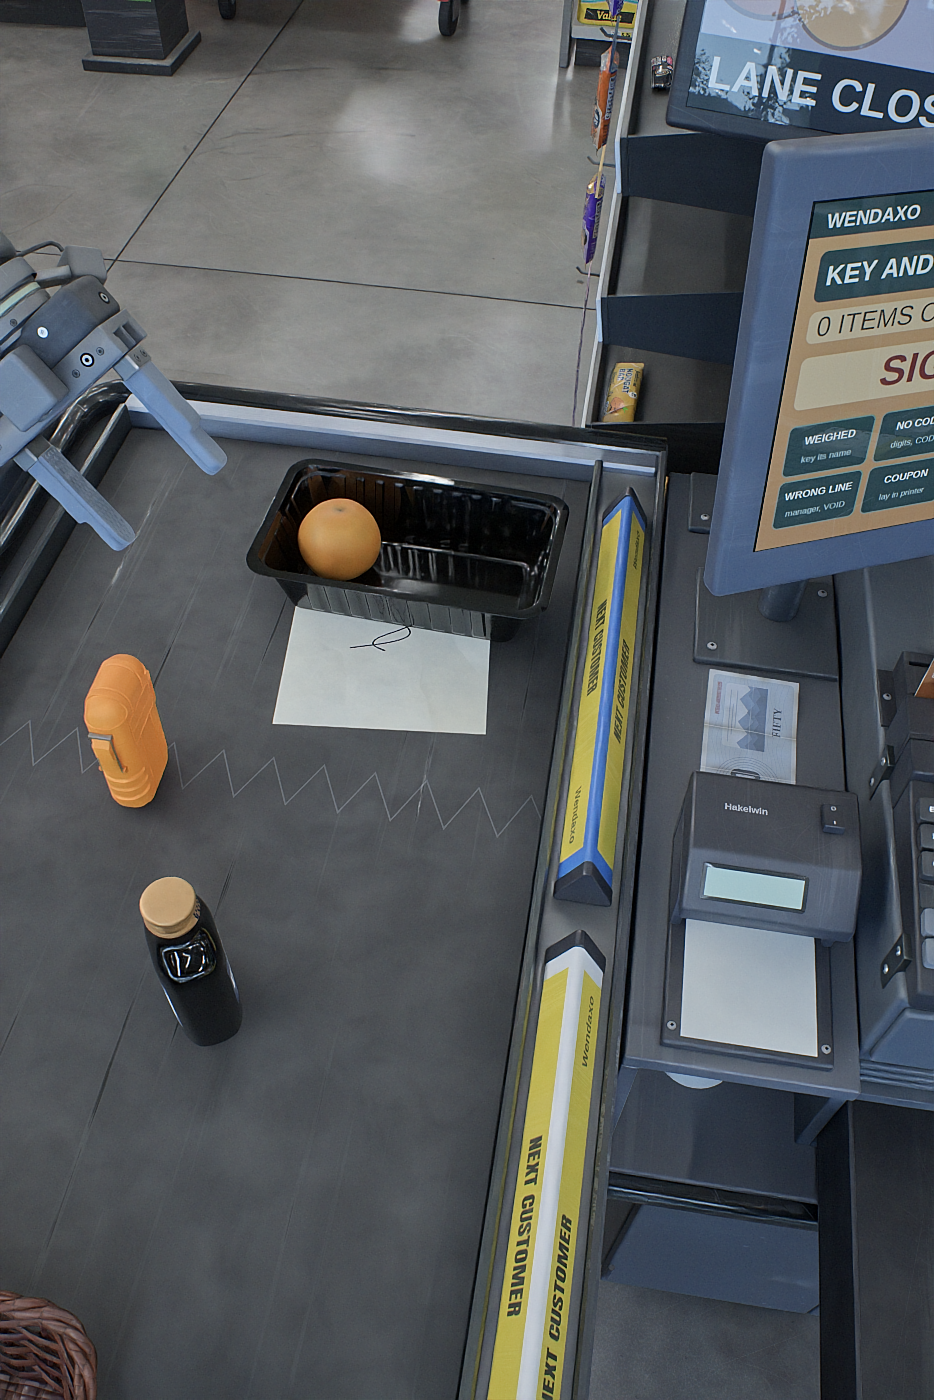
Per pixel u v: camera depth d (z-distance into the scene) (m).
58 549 0.997
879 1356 0.750
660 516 1.013
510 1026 0.729
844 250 0.609
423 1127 0.686
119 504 1.039
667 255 1.156
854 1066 0.716
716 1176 0.843
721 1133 0.863
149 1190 0.658
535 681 0.914
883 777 0.767
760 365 0.646
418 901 0.785
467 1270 0.635
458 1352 0.608
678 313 1.057
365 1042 0.720
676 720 0.892
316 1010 0.733
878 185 0.590
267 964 0.753
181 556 0.997
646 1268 1.242
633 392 1.230
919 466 0.729
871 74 0.734
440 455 1.085
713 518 0.732
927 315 0.653
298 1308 0.620
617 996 0.721
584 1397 0.577
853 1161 0.758
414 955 0.759
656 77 1.067
